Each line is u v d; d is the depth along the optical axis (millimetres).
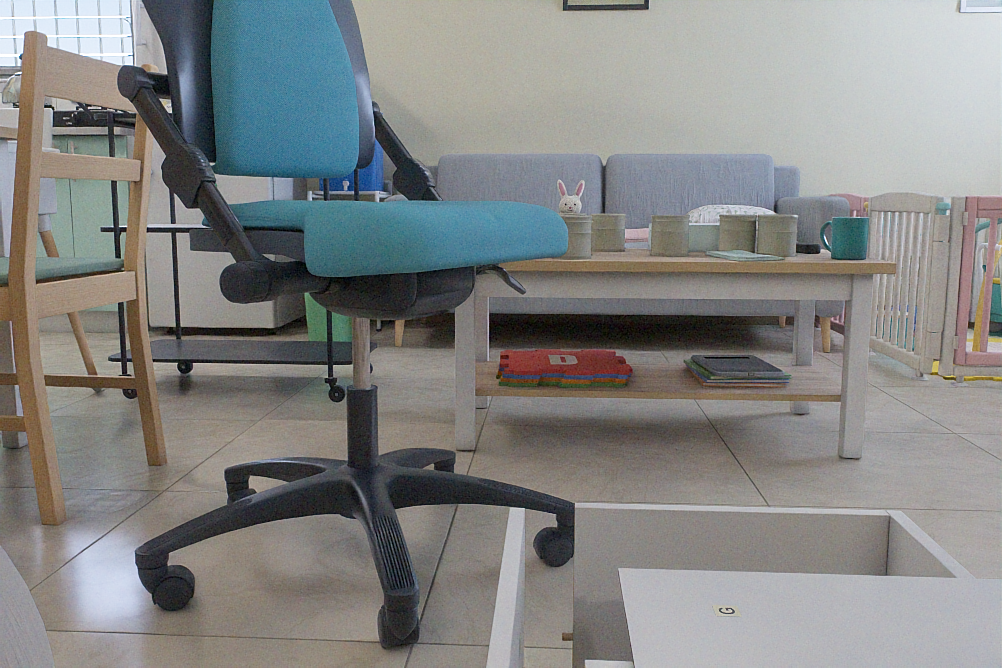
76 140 3876
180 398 2707
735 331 4122
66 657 1175
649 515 891
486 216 1281
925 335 2948
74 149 3882
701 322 4357
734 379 2199
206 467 2010
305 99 1462
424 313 1349
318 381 2965
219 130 1354
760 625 640
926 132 4172
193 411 2541
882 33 4124
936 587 704
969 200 2836
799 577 722
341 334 3647
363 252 1125
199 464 2038
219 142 1357
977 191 4193
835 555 884
